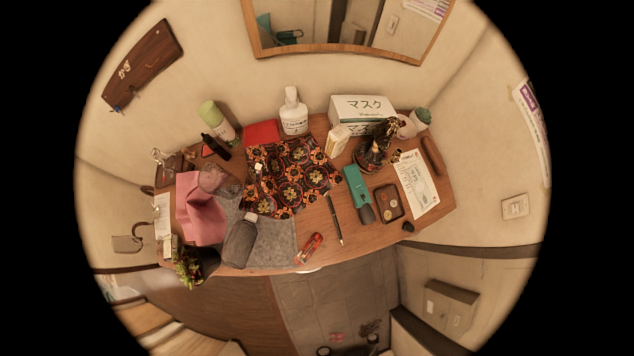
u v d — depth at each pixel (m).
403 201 0.351
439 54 0.183
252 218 0.297
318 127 0.409
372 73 0.293
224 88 0.252
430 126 0.462
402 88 0.347
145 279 0.728
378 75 0.299
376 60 0.250
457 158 0.356
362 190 0.327
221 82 0.232
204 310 0.814
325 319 0.905
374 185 0.362
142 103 0.143
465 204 0.332
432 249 0.510
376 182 0.365
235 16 0.104
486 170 0.226
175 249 0.253
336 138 0.284
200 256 0.207
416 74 0.280
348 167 0.342
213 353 0.390
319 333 0.843
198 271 0.186
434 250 0.495
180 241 0.291
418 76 0.287
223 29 0.119
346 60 0.252
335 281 1.035
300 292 0.996
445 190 0.364
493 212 0.193
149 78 0.104
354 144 0.396
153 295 0.667
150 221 0.508
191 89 0.209
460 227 0.351
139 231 0.384
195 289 0.892
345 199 0.350
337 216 0.337
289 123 0.339
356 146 0.381
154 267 0.406
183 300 0.800
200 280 0.190
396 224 0.332
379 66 0.268
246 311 0.890
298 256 0.297
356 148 0.361
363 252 0.311
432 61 0.217
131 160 0.266
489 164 0.210
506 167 0.137
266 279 1.018
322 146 0.390
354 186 0.329
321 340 0.807
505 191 0.144
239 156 0.376
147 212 0.498
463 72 0.194
